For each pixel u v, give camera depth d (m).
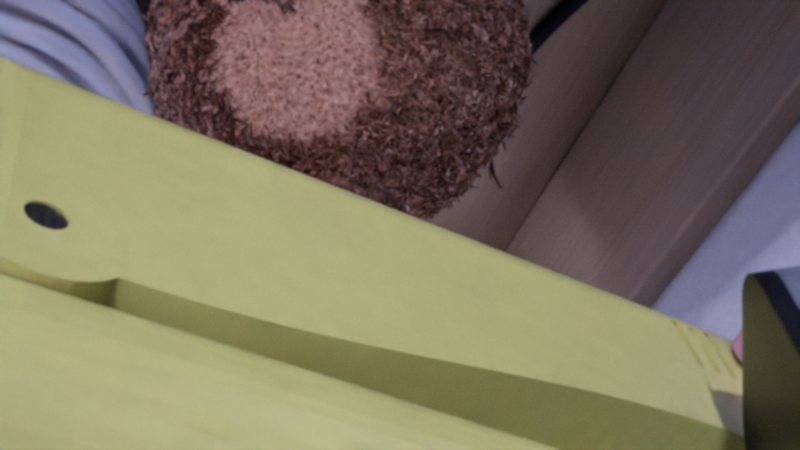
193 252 0.081
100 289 0.073
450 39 0.274
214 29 0.266
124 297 0.075
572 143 0.507
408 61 0.267
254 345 0.080
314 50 0.263
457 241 0.105
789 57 0.411
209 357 0.072
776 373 0.088
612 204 0.487
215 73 0.267
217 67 0.266
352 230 0.096
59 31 0.292
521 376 0.091
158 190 0.086
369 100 0.264
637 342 0.107
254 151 0.271
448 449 0.078
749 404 0.098
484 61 0.286
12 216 0.074
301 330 0.080
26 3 0.278
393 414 0.077
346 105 0.264
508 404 0.092
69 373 0.066
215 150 0.095
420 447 0.076
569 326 0.102
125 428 0.066
